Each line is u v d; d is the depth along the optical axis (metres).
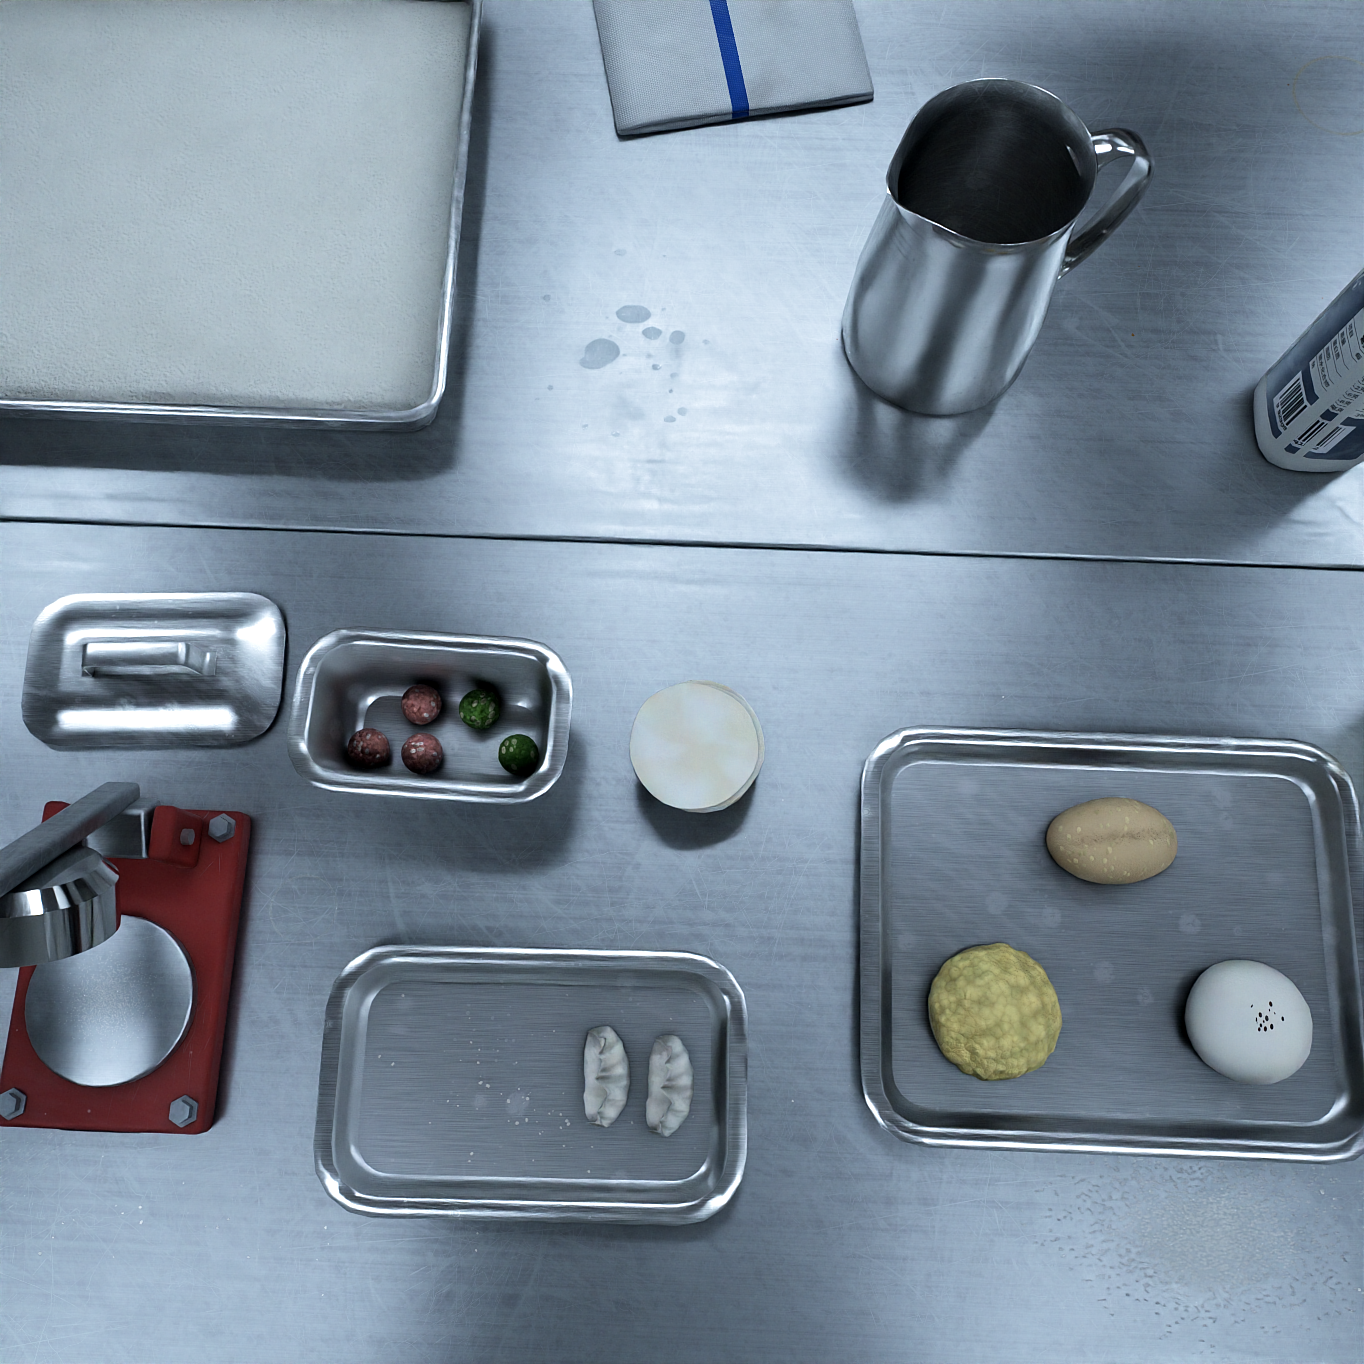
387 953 0.770
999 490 0.870
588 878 0.801
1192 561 0.858
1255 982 0.745
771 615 0.847
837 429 0.883
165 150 0.927
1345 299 0.761
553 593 0.851
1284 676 0.835
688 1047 0.773
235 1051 0.774
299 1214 0.749
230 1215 0.749
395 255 0.904
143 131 0.932
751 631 0.844
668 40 0.954
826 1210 0.750
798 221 0.927
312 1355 0.730
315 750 0.766
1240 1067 0.738
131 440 0.881
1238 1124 0.760
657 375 0.894
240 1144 0.760
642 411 0.887
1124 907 0.795
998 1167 0.756
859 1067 0.771
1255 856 0.803
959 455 0.877
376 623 0.846
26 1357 0.729
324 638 0.775
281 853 0.806
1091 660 0.838
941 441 0.880
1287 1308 0.735
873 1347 0.730
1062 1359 0.728
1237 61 0.963
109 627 0.832
